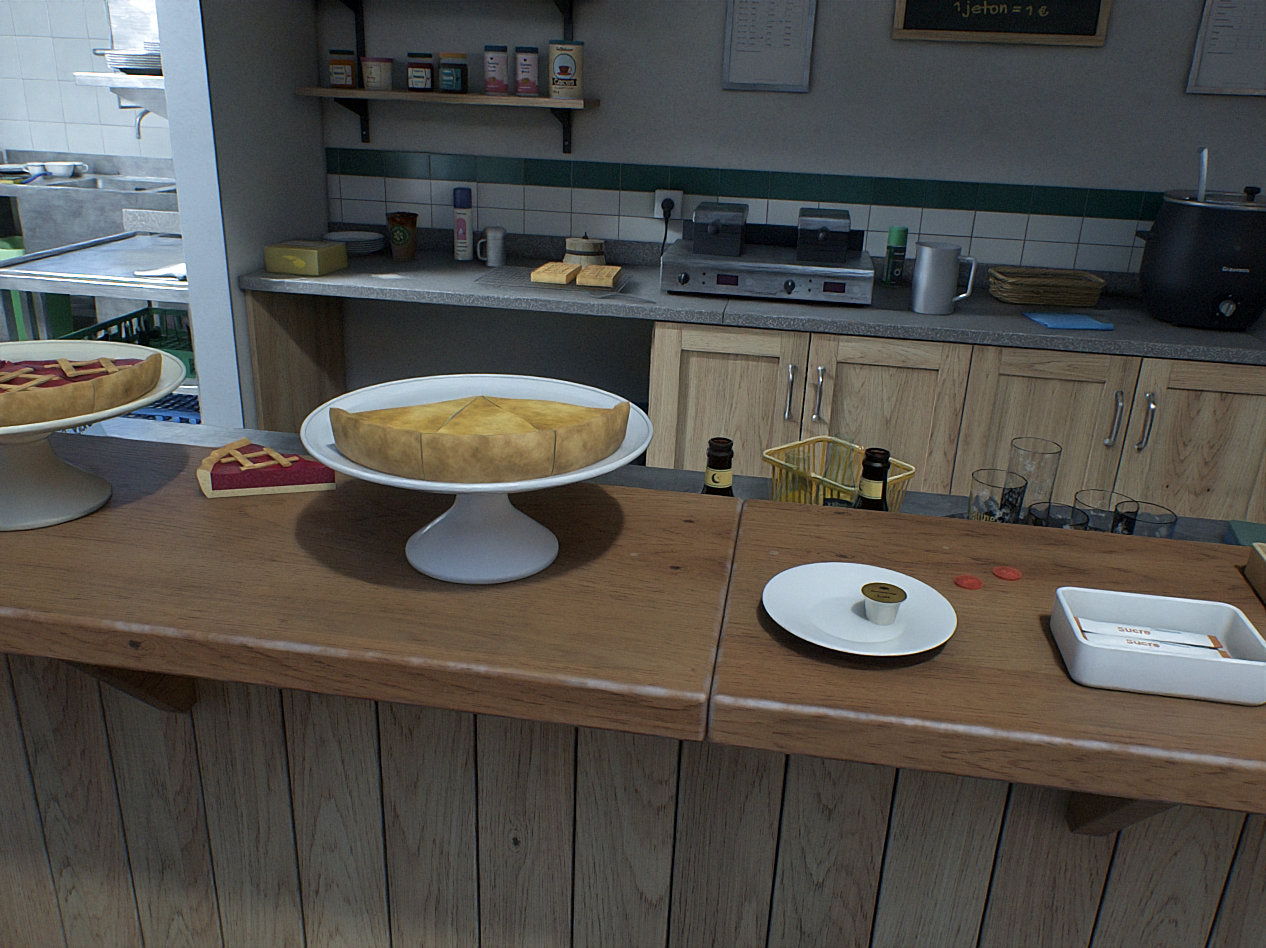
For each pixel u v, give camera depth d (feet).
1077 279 9.865
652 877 3.266
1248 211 8.282
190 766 3.411
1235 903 2.963
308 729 3.278
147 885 3.637
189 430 5.486
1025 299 9.418
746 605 2.672
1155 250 8.782
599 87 10.129
